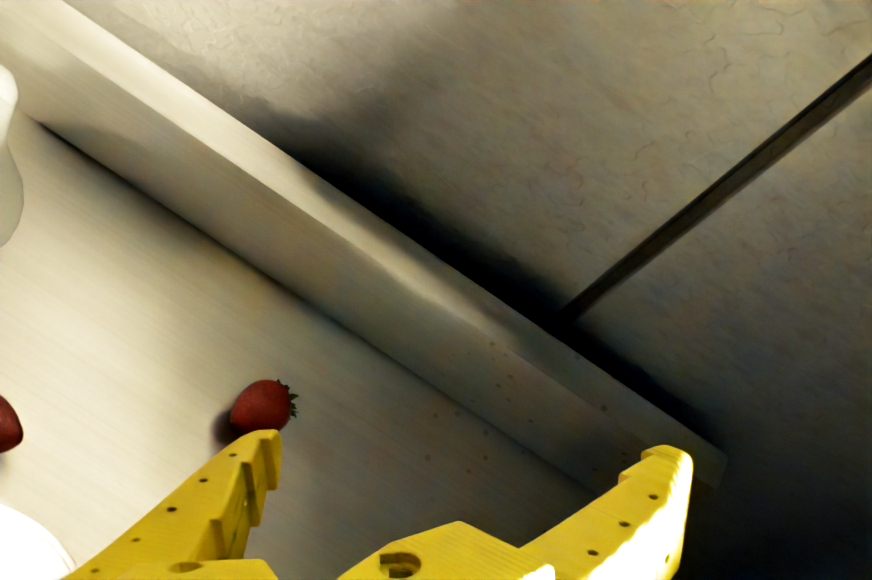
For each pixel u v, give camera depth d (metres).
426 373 0.484
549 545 0.166
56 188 0.459
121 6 0.436
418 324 0.457
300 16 0.397
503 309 0.450
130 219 0.466
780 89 0.332
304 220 0.435
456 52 0.378
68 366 0.430
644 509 0.176
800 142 0.344
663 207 0.391
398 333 0.469
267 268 0.475
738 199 0.373
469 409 0.494
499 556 0.145
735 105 0.344
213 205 0.456
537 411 0.468
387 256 0.438
